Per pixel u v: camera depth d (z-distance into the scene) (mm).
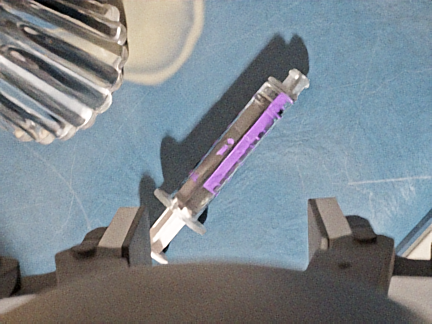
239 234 337
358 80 331
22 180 377
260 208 336
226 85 351
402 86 325
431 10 326
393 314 67
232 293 64
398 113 324
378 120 326
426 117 320
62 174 370
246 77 348
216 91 352
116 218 192
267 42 348
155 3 369
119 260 141
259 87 345
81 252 160
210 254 339
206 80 354
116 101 367
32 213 372
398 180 320
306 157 333
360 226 189
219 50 355
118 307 63
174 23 365
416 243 360
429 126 319
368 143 326
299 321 60
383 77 328
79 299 67
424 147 319
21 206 374
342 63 335
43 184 372
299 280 69
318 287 68
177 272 69
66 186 368
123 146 362
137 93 364
